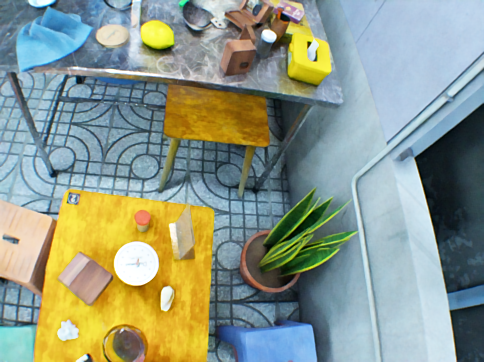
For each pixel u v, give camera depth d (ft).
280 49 3.202
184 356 2.440
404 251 2.638
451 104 2.252
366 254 3.128
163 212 2.937
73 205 2.719
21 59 2.269
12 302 3.469
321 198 4.232
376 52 3.244
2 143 4.313
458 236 5.168
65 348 2.193
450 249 5.308
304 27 3.283
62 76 5.133
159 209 2.939
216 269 4.471
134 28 2.736
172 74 2.669
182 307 2.615
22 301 3.520
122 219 2.799
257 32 3.231
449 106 2.272
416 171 2.981
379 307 2.851
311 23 3.594
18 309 3.459
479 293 4.246
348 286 3.401
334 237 3.159
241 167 5.316
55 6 2.686
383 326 2.749
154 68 2.647
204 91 3.992
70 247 2.556
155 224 2.867
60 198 4.260
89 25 2.681
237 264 4.586
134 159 4.852
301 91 3.001
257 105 4.126
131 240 2.742
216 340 4.040
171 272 2.720
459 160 5.303
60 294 2.366
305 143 4.878
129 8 2.913
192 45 2.890
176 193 4.805
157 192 4.728
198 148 5.251
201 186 4.970
